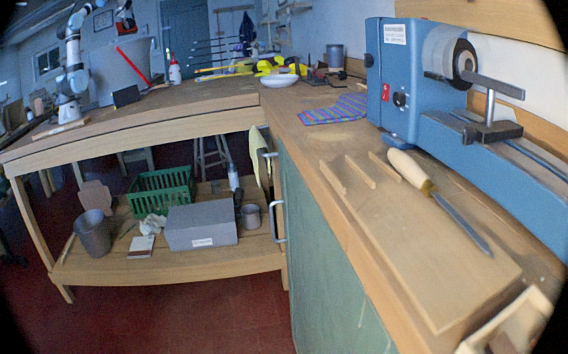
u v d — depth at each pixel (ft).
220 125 2.991
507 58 1.402
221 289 4.236
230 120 2.993
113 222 4.554
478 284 0.522
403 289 0.598
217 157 9.182
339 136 1.563
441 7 1.922
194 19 14.668
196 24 14.811
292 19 7.371
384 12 2.987
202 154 6.969
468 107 1.919
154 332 3.375
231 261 3.674
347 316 1.020
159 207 4.662
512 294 0.468
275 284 4.296
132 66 3.646
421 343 0.456
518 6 1.074
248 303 3.963
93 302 3.717
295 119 1.924
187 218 3.955
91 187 4.448
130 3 3.468
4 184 5.037
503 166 0.718
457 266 0.597
